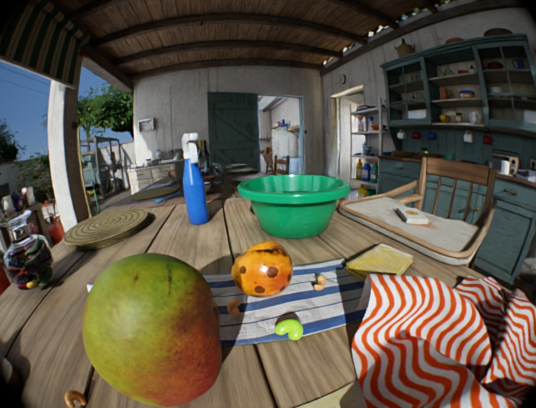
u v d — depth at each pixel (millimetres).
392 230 346
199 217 471
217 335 99
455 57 889
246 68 2965
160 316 67
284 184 538
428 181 1400
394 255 264
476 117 897
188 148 445
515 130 540
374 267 241
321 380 111
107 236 339
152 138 2805
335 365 124
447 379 52
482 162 1037
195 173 454
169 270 85
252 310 200
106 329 53
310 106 3521
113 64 1637
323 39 2193
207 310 93
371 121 2314
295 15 1599
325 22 1723
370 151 2465
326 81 3320
